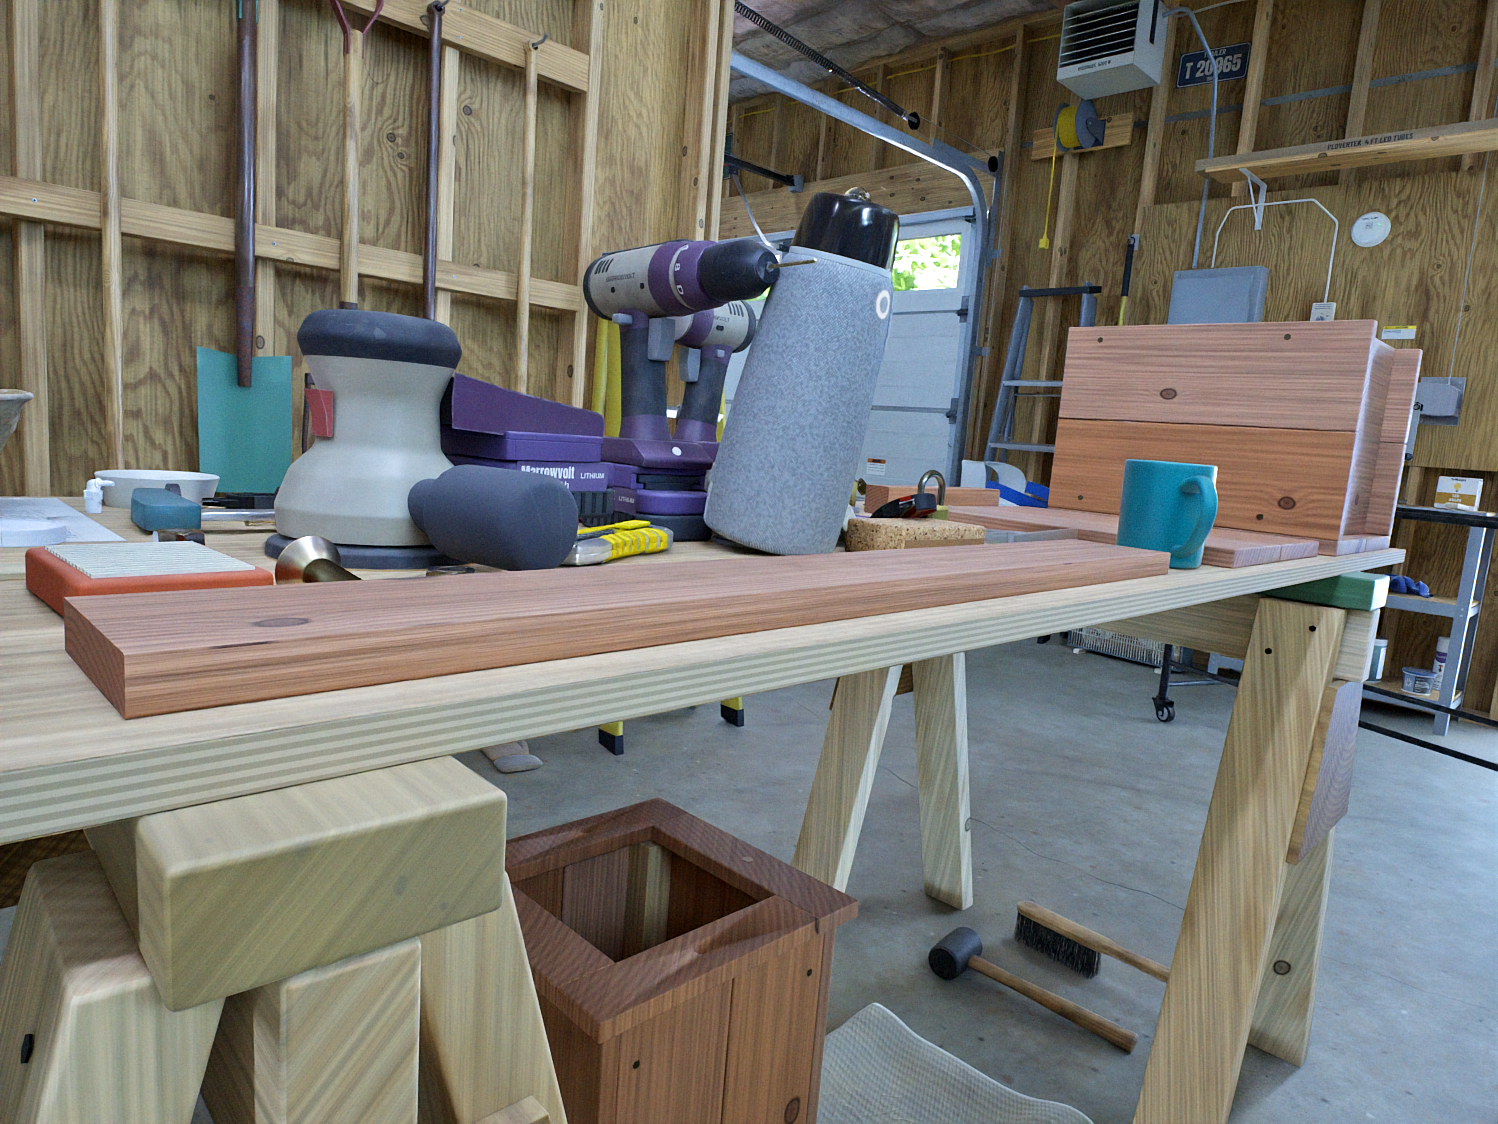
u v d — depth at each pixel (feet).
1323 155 11.372
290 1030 0.777
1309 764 3.485
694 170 9.017
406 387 1.736
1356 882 6.608
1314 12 12.453
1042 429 15.412
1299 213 12.418
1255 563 3.036
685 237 9.155
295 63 6.627
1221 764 3.653
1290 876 4.215
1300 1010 4.380
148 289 6.220
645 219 8.967
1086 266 14.907
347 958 0.809
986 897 5.985
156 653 0.841
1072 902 6.002
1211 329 3.926
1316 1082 4.374
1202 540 2.634
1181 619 4.034
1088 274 14.890
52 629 1.118
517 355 7.643
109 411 5.701
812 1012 3.143
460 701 0.969
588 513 2.174
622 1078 2.550
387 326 1.681
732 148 20.134
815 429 2.200
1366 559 3.808
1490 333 11.030
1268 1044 4.555
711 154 9.113
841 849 4.729
